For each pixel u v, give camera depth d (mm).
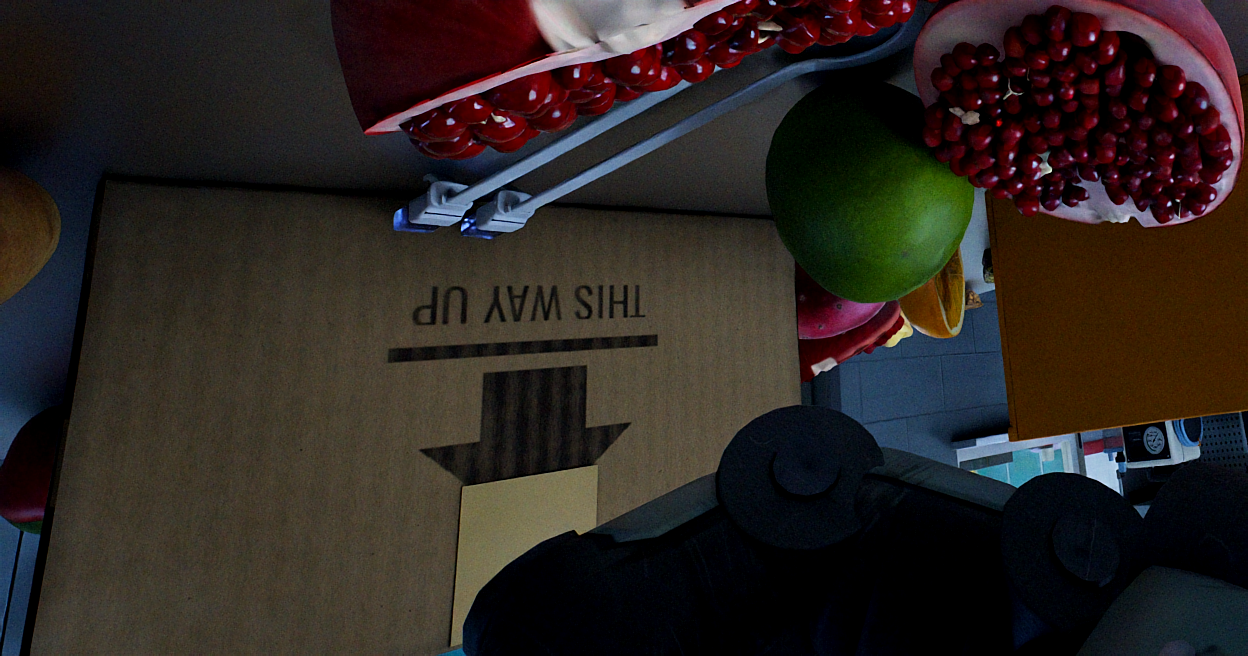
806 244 272
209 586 292
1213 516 58
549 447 362
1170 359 368
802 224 270
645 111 306
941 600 71
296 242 326
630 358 392
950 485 77
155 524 288
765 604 69
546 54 114
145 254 301
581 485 366
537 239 378
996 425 3957
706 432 407
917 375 3673
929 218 272
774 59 281
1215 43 217
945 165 278
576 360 377
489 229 350
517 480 351
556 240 383
